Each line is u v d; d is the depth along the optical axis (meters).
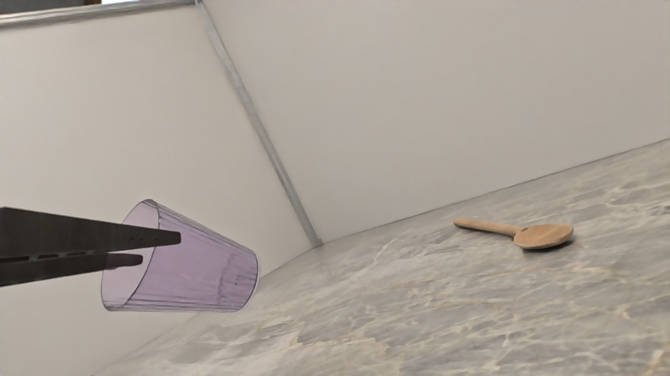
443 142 0.883
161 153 1.228
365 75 0.978
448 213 0.841
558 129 0.701
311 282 0.823
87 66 1.184
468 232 0.618
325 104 1.122
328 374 0.370
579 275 0.327
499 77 0.743
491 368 0.263
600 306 0.272
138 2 1.287
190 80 1.330
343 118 1.089
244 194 1.327
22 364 0.955
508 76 0.731
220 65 1.397
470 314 0.351
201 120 1.315
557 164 0.723
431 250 0.619
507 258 0.437
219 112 1.353
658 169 0.485
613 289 0.284
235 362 0.542
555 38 0.655
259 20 1.204
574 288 0.311
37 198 1.048
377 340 0.391
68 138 1.115
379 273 0.634
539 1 0.653
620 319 0.249
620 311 0.257
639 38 0.578
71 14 1.179
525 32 0.684
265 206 1.353
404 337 0.369
